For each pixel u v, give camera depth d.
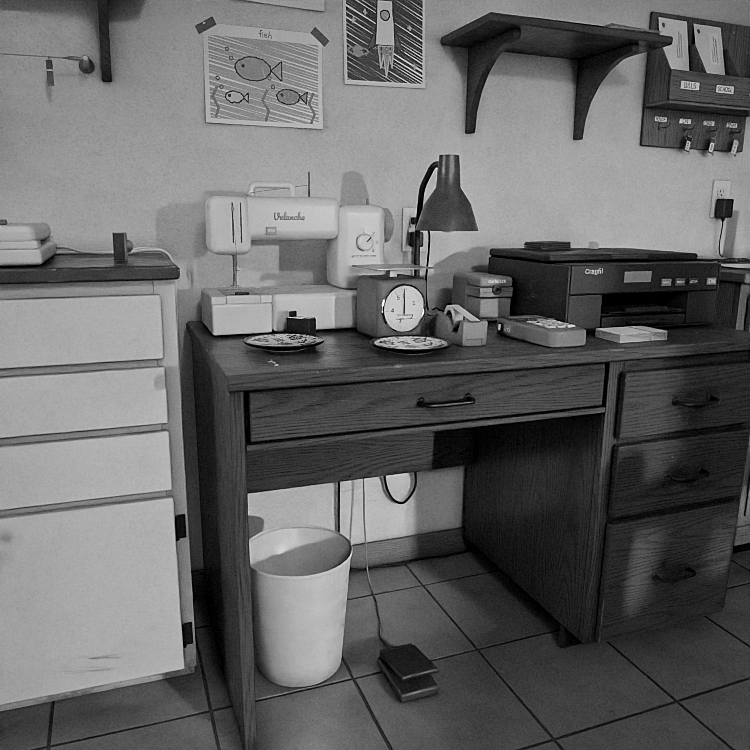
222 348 1.309
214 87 1.568
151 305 1.226
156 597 1.348
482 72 1.704
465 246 1.881
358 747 1.308
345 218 1.495
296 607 1.409
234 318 1.421
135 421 1.260
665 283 1.549
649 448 1.445
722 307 1.808
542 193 1.929
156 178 1.571
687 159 2.078
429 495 2.015
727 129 2.092
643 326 1.499
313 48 1.628
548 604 1.653
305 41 1.618
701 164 2.101
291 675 1.462
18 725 1.348
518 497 1.748
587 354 1.323
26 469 1.212
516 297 1.654
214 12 1.536
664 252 1.668
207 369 1.375
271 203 1.443
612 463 1.444
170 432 1.308
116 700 1.426
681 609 1.591
